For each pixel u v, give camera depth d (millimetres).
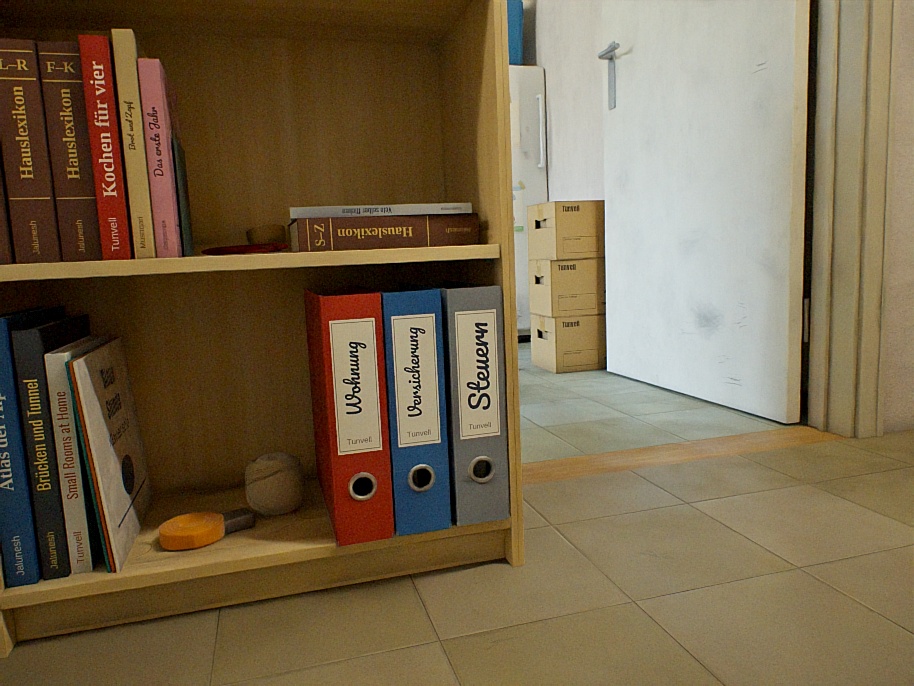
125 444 931
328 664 734
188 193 943
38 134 749
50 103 754
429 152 1123
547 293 2357
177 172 839
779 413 1591
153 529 939
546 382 2223
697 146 1793
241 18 946
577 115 2752
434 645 761
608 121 2202
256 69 1035
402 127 1106
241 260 800
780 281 1555
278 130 1054
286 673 721
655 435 1554
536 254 2441
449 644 761
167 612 848
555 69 2917
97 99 756
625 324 2203
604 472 1316
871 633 747
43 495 787
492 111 878
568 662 719
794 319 1546
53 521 793
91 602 822
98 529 855
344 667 727
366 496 857
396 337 848
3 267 733
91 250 782
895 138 1408
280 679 711
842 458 1337
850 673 681
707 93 1739
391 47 1087
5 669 751
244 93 1034
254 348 1082
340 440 841
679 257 1905
